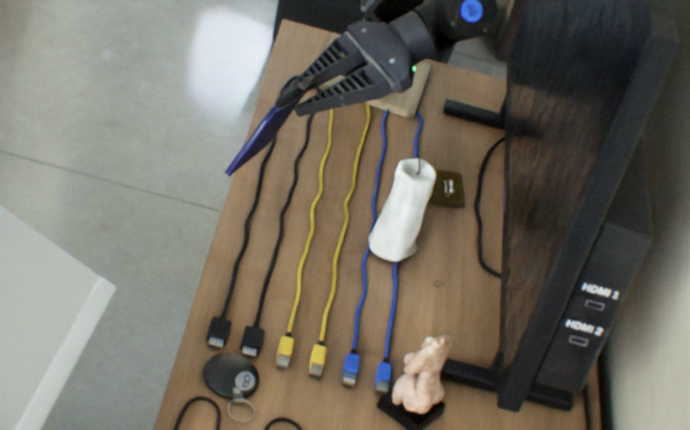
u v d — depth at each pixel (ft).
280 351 4.812
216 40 10.106
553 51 5.384
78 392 7.027
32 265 4.005
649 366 4.807
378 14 6.247
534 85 5.615
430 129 6.281
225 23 10.333
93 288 4.096
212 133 9.149
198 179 8.710
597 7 4.745
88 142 8.740
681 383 4.417
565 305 4.393
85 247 7.933
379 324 5.118
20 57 9.318
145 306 7.662
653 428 4.574
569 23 5.198
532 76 5.723
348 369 4.822
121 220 8.205
